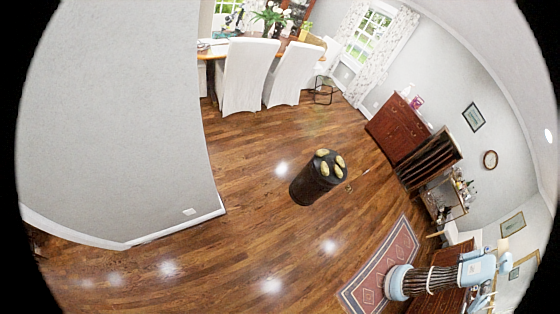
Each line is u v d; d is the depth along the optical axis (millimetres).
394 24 1581
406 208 1941
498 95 626
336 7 2349
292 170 1682
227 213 1221
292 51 1391
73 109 86
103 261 471
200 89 1706
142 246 780
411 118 1820
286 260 1161
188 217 905
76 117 100
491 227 814
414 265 1413
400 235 1629
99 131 171
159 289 648
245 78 1486
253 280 988
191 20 162
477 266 365
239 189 1387
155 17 117
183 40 184
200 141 429
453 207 1601
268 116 2013
